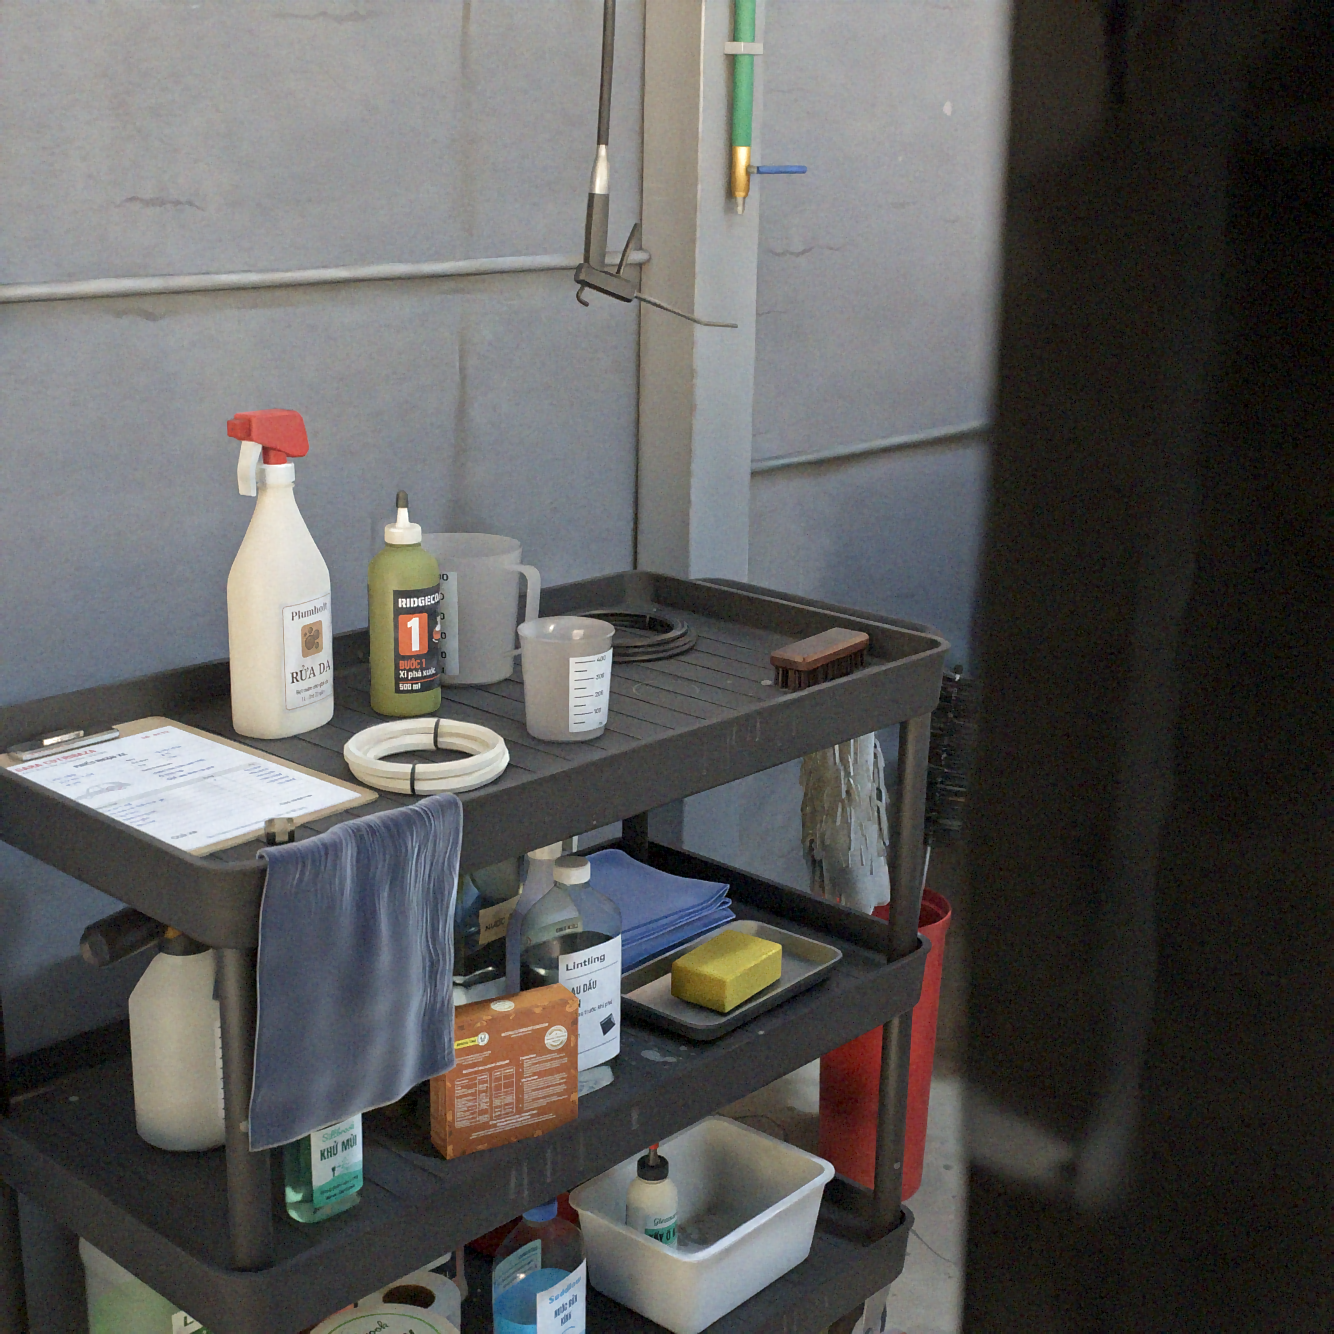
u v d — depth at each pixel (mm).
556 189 2391
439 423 2330
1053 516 322
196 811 1591
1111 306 301
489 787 1558
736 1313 2078
